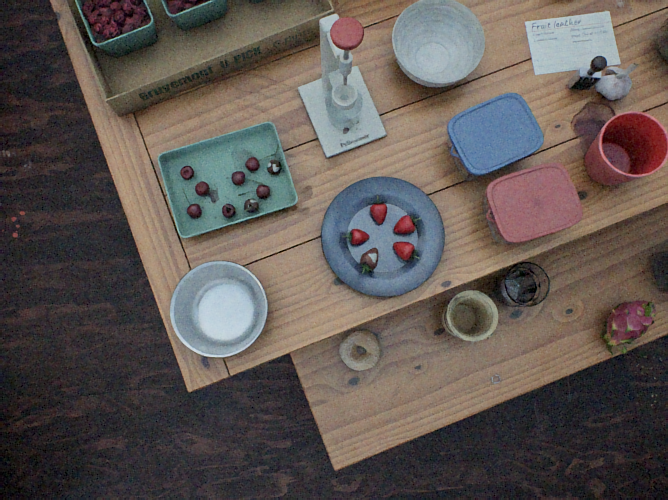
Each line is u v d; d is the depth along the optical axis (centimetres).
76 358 169.1
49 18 185.4
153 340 170.0
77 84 182.0
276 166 98.1
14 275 172.7
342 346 123.1
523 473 164.8
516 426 166.8
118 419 166.5
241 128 101.5
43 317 170.8
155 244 98.2
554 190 92.7
